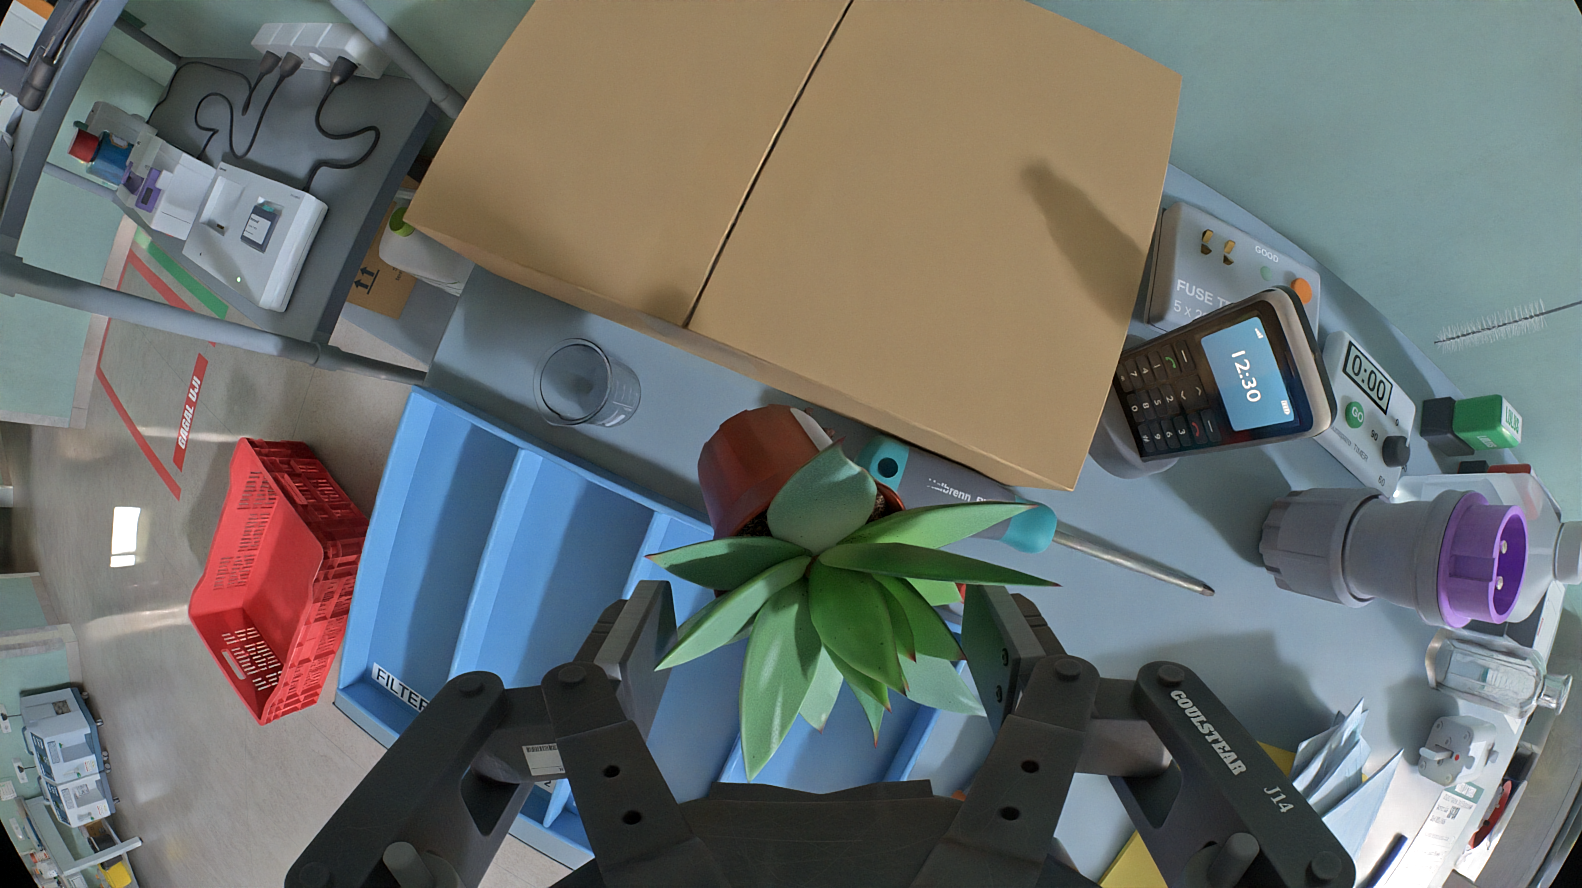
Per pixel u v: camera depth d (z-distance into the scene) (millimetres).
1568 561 97
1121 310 197
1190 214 253
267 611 1135
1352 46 142
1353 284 282
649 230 211
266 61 551
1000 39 208
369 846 51
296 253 548
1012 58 207
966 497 252
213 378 1218
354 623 271
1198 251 252
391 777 65
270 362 1198
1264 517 266
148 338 1271
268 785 1120
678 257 209
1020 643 103
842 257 205
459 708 83
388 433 1151
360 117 583
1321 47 156
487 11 428
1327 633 256
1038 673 92
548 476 290
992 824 57
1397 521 163
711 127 212
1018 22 208
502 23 446
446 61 565
